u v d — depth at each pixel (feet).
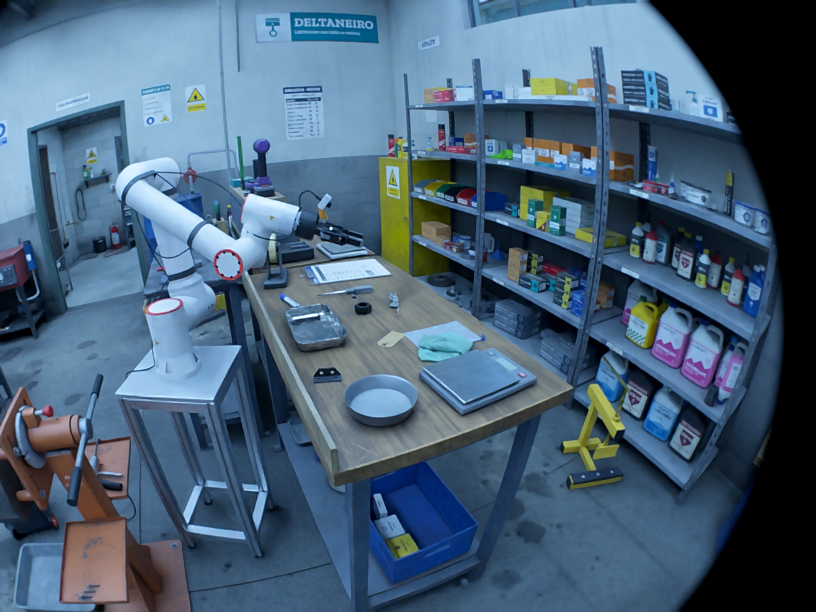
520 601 3.664
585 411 6.717
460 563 3.874
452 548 3.790
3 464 2.707
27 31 8.126
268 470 6.260
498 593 3.854
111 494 3.707
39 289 11.899
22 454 2.670
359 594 3.289
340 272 5.405
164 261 3.923
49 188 16.776
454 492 5.539
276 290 4.997
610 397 6.243
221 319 11.559
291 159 13.506
